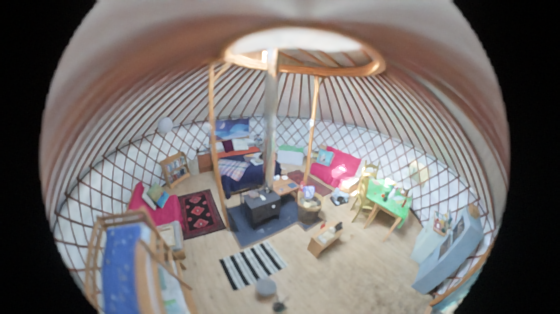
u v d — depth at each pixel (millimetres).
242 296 1286
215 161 1809
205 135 4374
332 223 2139
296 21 637
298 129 5296
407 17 85
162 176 3247
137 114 1325
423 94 819
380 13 147
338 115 4125
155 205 2099
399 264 1413
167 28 224
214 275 1520
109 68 130
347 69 1876
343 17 319
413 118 1646
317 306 1143
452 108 524
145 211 990
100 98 278
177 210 2225
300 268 1751
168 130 2235
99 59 90
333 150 4310
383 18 147
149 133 2686
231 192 3279
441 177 1712
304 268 1747
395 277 1216
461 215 651
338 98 3084
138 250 614
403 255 1549
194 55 940
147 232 974
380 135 3692
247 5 259
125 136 1639
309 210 2384
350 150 4700
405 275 1157
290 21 644
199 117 3847
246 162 3615
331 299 1211
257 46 1165
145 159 2638
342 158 4043
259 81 2813
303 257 1937
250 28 726
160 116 2193
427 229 1417
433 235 1118
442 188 1626
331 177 3716
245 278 1557
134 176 2243
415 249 1438
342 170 3956
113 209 1435
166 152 3315
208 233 2232
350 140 4601
